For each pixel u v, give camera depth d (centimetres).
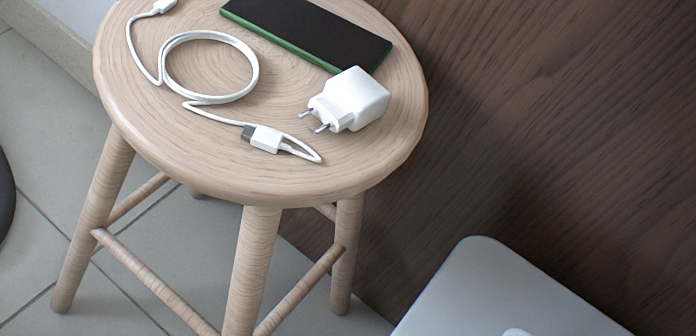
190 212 103.0
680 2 53.1
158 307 91.0
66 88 118.1
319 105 56.1
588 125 62.6
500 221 73.9
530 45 63.1
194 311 70.6
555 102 63.8
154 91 57.6
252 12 65.8
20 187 102.0
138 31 62.9
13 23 126.4
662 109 57.5
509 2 62.7
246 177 52.2
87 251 79.1
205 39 63.5
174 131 54.6
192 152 53.2
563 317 63.3
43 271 92.5
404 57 65.5
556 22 60.6
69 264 81.3
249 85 58.2
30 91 116.5
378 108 57.1
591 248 67.8
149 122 54.9
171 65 60.2
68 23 115.9
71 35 114.8
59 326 87.2
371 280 92.4
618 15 56.7
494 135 69.9
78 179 104.5
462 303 63.0
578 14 58.9
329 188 52.7
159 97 57.1
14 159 105.6
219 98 56.6
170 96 57.4
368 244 89.7
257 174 52.5
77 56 116.1
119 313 89.6
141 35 62.6
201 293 93.4
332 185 52.8
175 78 59.1
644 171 60.8
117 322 88.7
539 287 65.4
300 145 55.1
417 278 86.3
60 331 86.7
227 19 66.1
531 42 62.9
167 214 102.1
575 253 69.3
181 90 56.9
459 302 63.1
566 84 62.4
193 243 99.1
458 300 63.2
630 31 56.6
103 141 110.7
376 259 89.9
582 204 66.4
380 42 65.2
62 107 114.8
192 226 101.2
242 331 65.1
